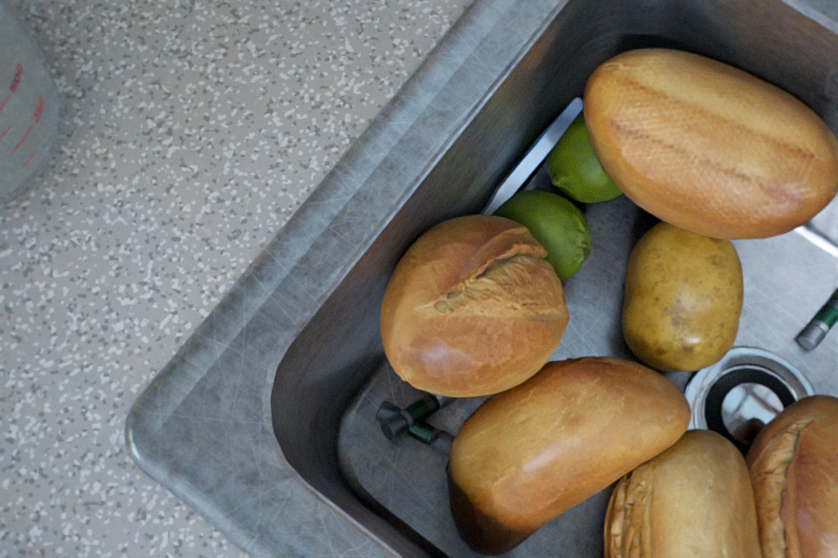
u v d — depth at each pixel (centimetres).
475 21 49.9
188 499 42.6
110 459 43.3
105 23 50.0
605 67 54.9
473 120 49.0
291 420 48.7
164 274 46.0
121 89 48.9
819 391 62.0
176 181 47.4
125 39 49.7
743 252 64.8
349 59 49.6
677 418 52.4
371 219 46.7
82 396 44.2
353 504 51.9
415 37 50.0
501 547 53.2
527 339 48.7
